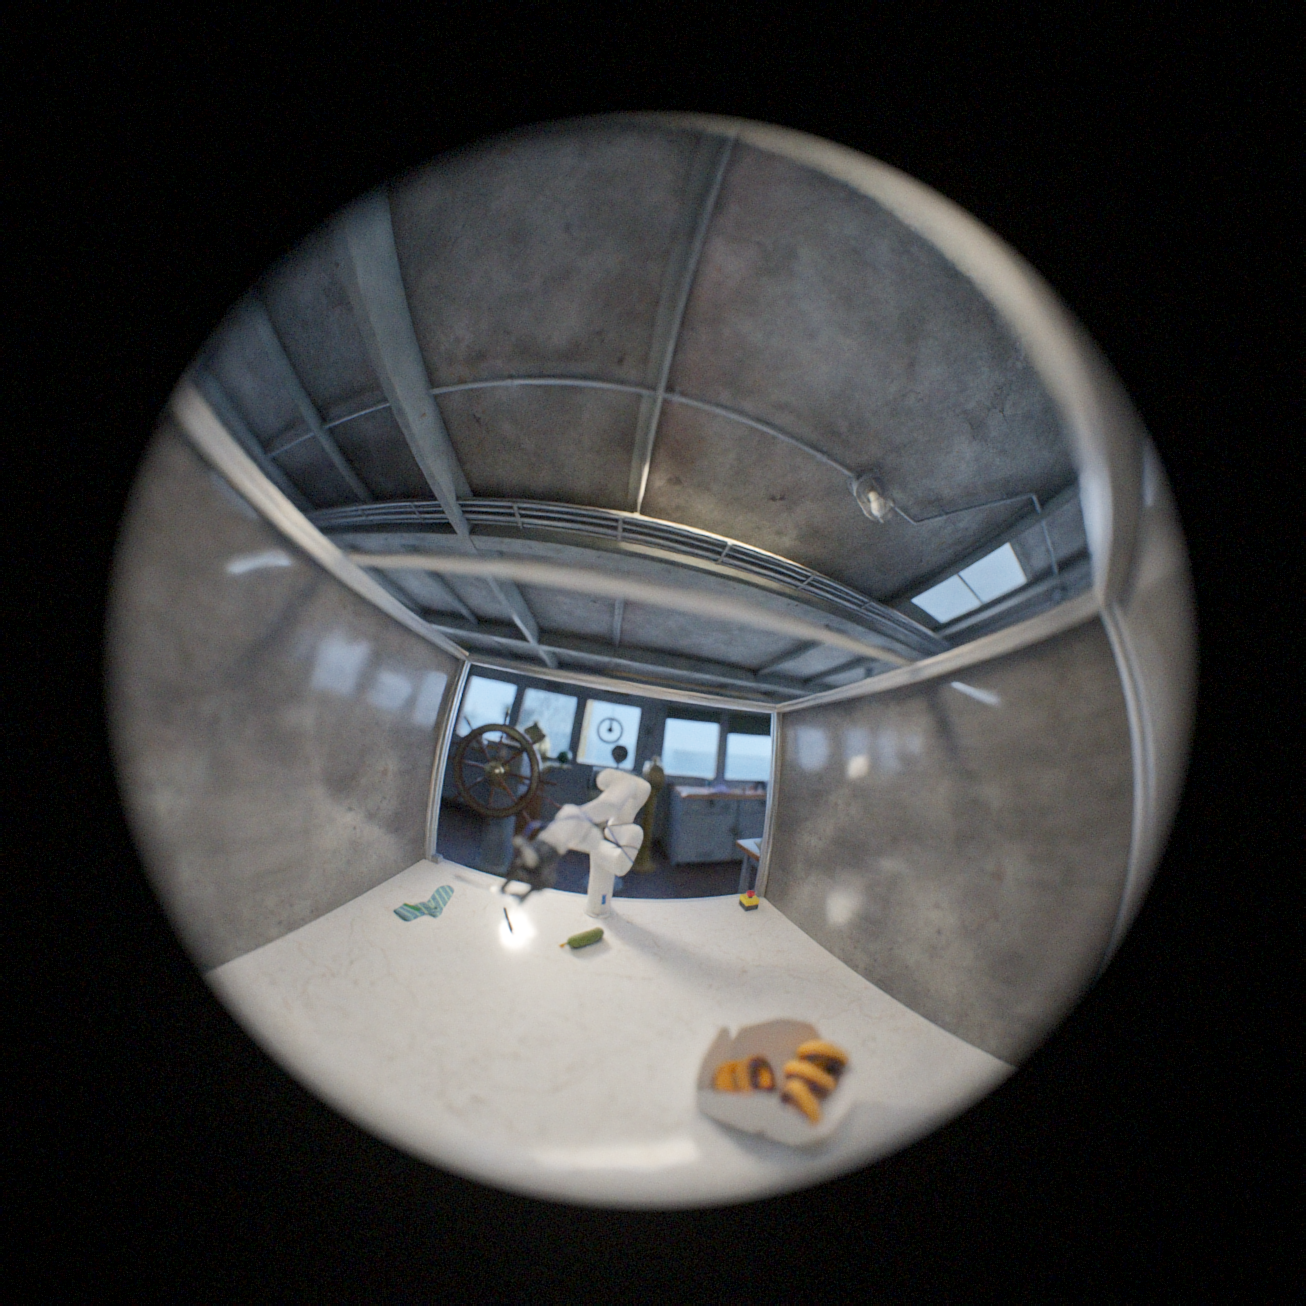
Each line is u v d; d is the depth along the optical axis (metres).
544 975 0.353
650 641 2.297
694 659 2.600
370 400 0.327
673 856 2.404
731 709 3.568
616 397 0.522
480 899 0.586
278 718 0.200
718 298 0.233
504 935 0.459
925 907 0.250
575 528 0.960
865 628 1.235
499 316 0.248
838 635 0.451
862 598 1.036
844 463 0.568
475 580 1.570
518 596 1.688
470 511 0.839
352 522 0.766
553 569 0.385
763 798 2.727
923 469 0.448
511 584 1.531
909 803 0.430
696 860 2.359
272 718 0.185
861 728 0.674
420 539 0.940
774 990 0.321
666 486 0.828
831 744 0.793
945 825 0.308
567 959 0.434
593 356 0.400
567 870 1.927
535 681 3.329
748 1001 0.299
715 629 1.899
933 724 0.425
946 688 0.405
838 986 0.268
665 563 1.063
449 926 0.400
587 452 0.710
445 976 0.230
